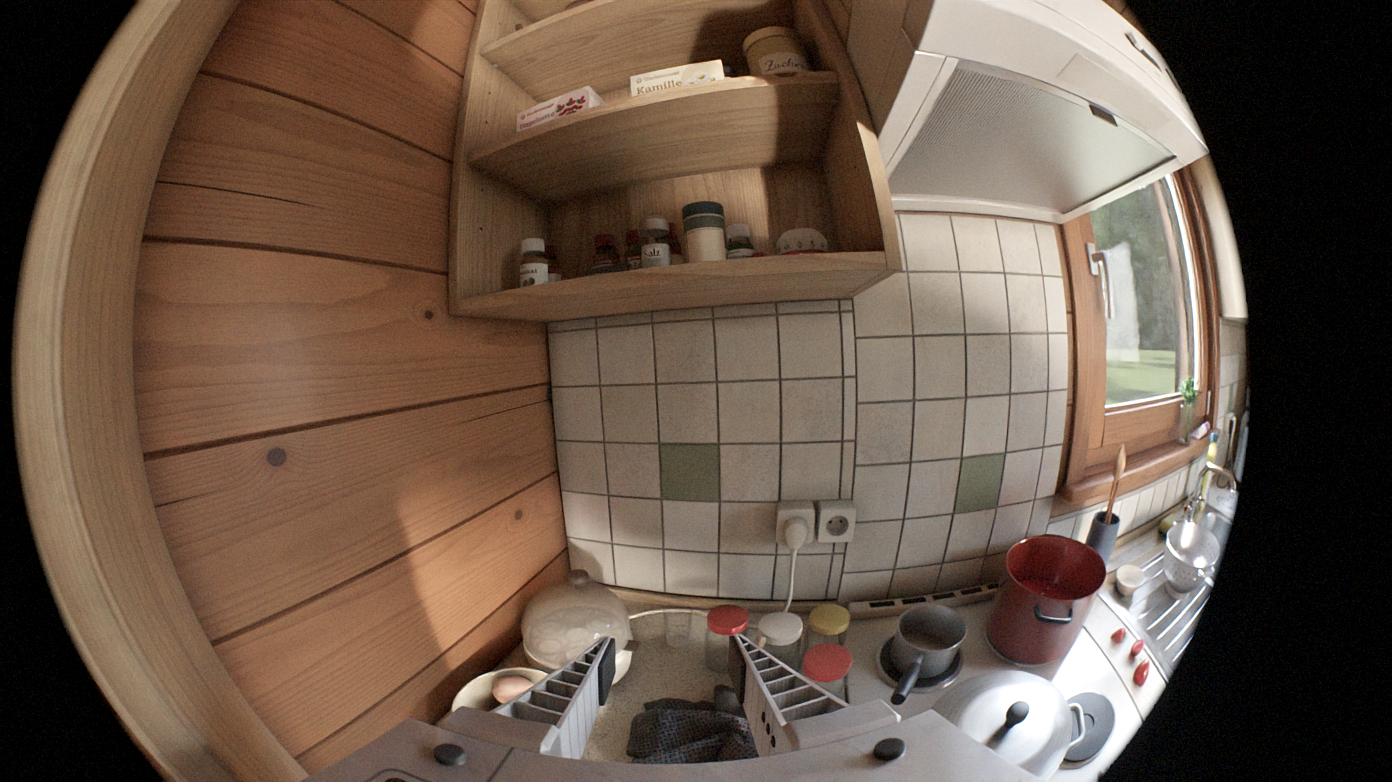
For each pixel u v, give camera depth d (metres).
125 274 0.060
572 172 0.565
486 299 0.464
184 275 0.158
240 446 0.216
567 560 0.754
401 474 0.402
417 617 0.381
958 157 0.295
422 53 0.378
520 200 0.614
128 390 0.081
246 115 0.177
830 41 0.293
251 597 0.190
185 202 0.143
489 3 0.458
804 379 0.581
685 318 0.637
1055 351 0.398
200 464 0.173
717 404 0.632
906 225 0.496
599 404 0.701
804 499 0.588
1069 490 0.365
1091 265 0.351
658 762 0.285
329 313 0.318
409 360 0.426
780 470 0.603
